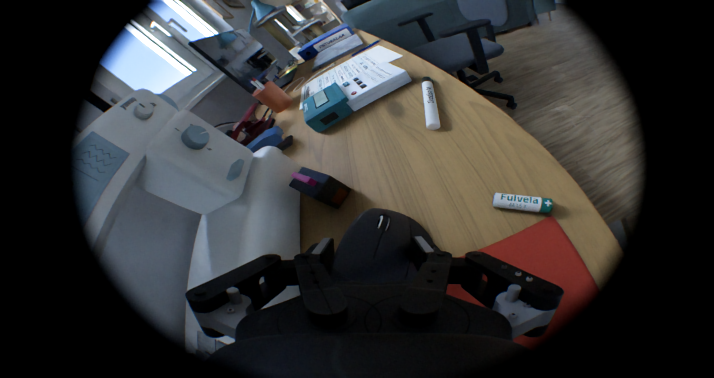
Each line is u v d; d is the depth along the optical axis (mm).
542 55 1044
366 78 352
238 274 70
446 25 1395
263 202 208
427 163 212
